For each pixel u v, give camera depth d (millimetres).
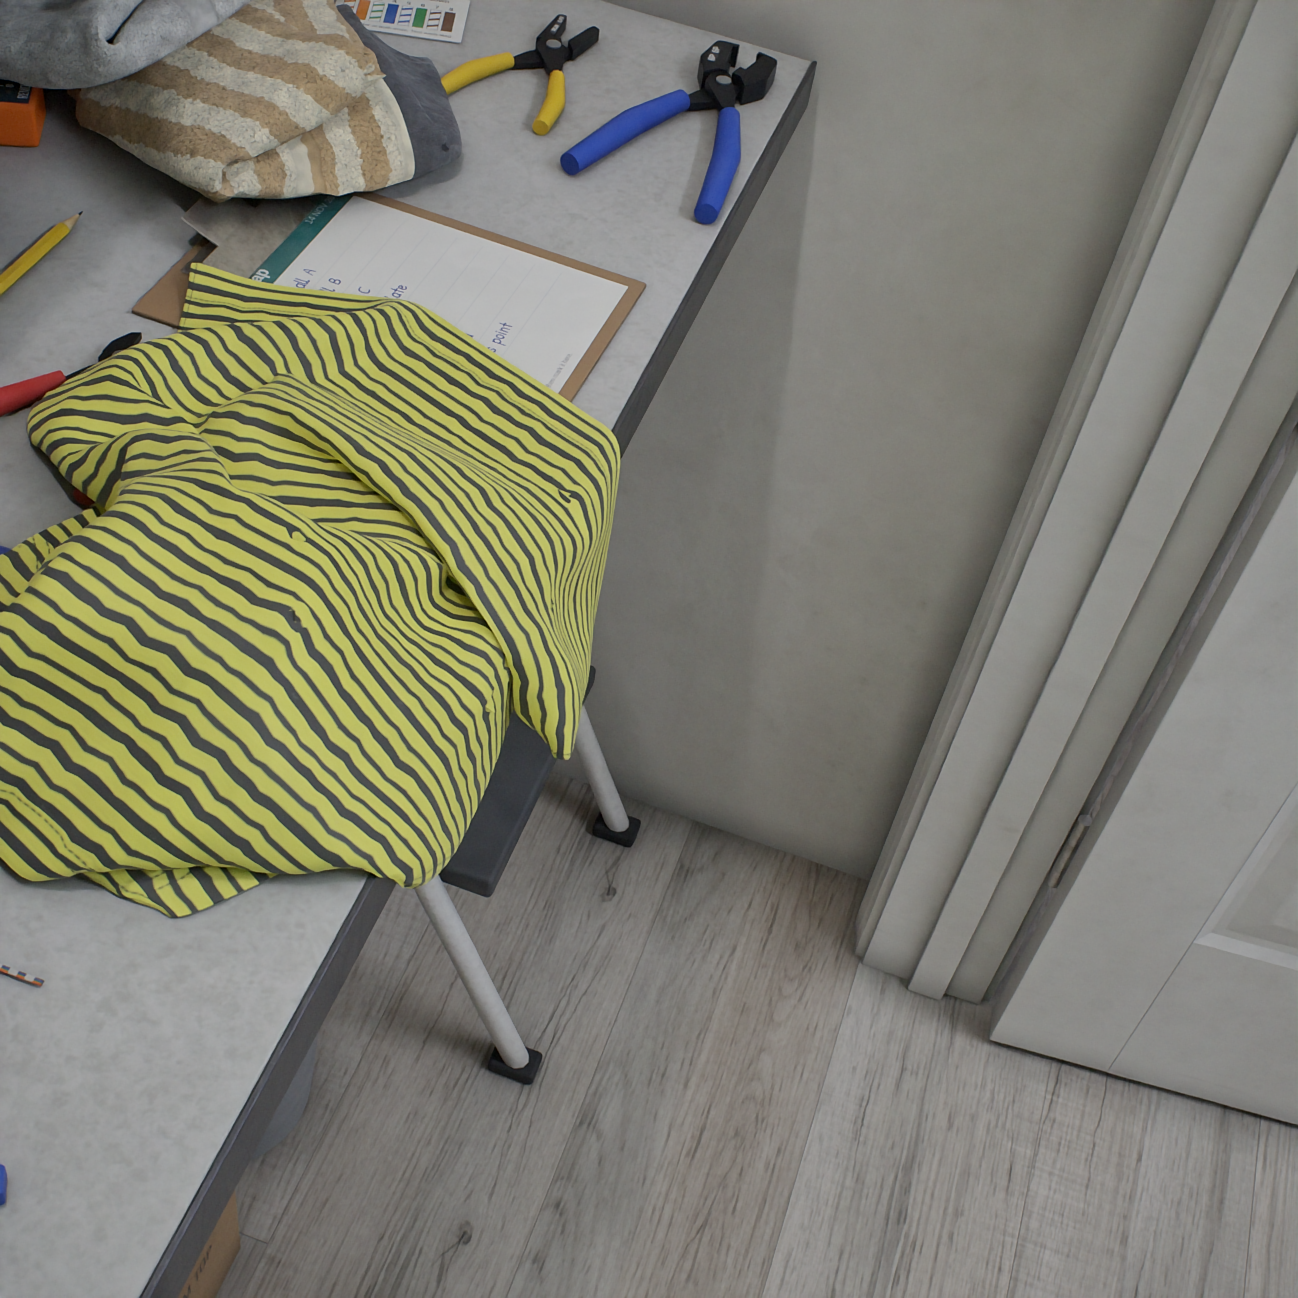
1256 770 1347
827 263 1318
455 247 993
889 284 1313
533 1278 1488
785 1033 1676
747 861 1804
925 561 1488
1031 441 1370
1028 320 1297
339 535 745
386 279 965
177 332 914
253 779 683
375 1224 1501
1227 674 1284
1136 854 1448
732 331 1388
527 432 894
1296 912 1456
